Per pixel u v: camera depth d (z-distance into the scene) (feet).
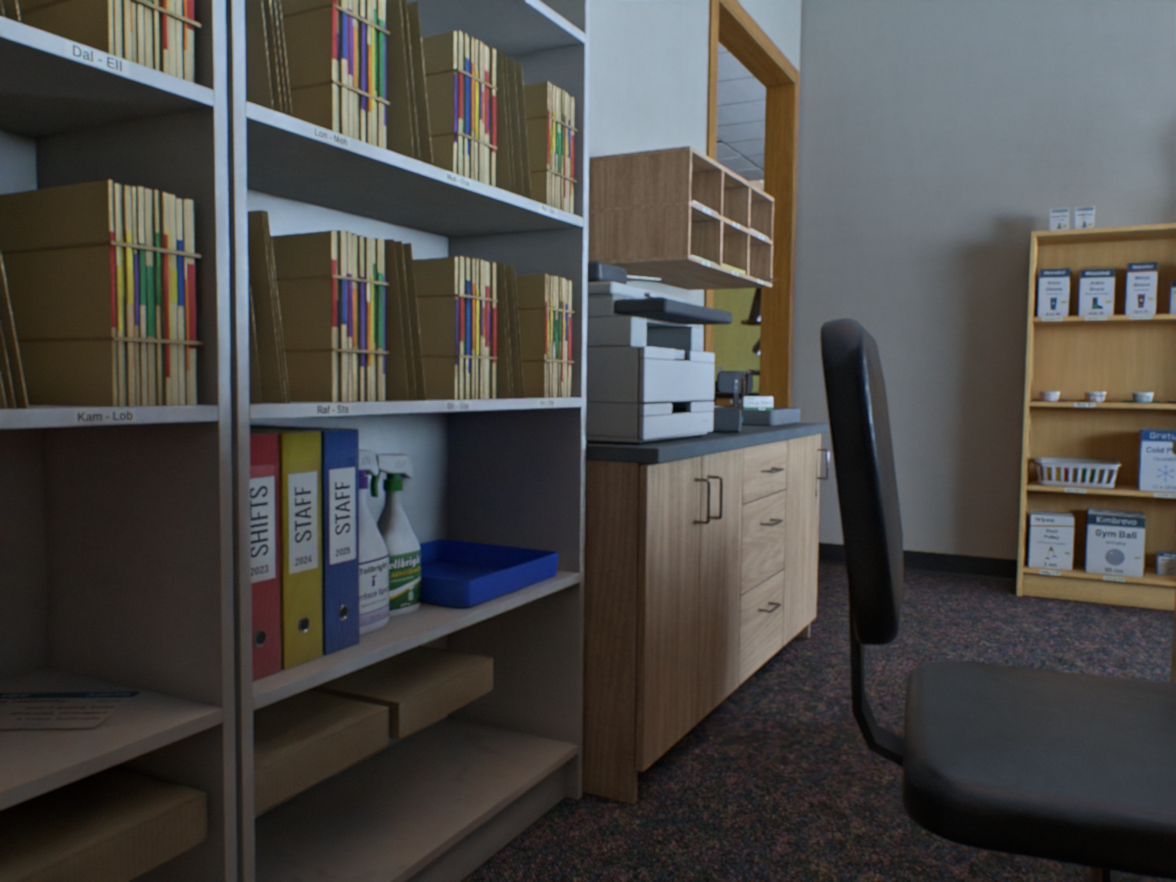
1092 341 13.027
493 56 5.217
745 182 9.472
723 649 7.678
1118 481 12.966
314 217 5.483
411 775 5.832
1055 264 13.192
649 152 8.285
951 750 3.151
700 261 8.428
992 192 13.545
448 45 4.945
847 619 11.363
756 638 8.494
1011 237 13.459
